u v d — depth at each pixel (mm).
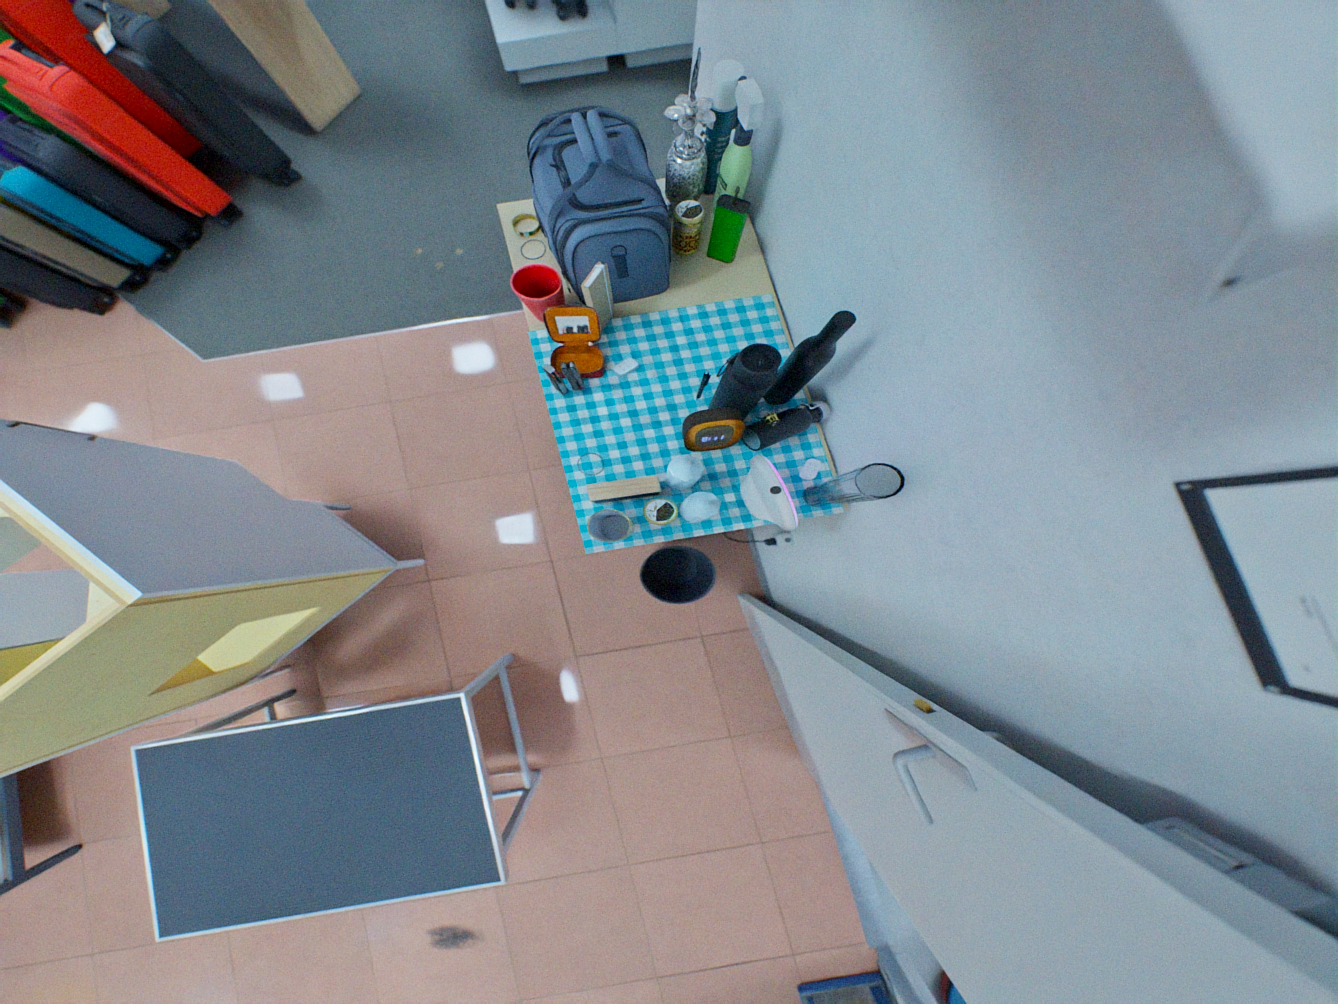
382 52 1819
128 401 1653
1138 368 289
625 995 1397
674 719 1495
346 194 1743
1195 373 262
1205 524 272
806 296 691
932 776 518
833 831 1447
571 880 1439
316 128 1759
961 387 438
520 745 1384
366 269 1704
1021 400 378
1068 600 387
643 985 1400
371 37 1828
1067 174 298
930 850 615
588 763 1481
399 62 1812
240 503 1127
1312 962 208
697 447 732
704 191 796
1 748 778
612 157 567
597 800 1467
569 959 1411
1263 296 227
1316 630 240
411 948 1421
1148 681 338
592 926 1422
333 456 1618
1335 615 231
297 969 1417
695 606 1538
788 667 1116
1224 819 313
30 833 1476
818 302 661
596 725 1495
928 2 361
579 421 755
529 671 1519
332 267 1707
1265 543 250
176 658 935
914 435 529
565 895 1434
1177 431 278
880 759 680
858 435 653
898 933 1409
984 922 527
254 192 1749
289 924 1433
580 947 1415
